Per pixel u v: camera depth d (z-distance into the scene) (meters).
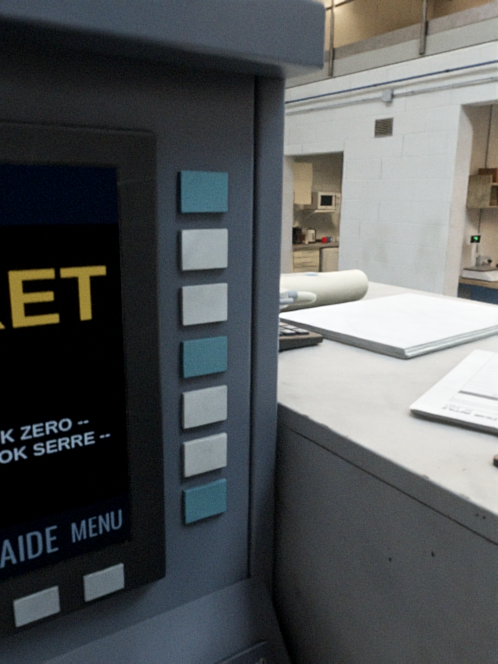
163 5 0.302
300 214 9.258
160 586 0.426
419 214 5.315
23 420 0.328
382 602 0.395
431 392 0.480
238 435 0.437
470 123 4.945
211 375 0.413
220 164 0.383
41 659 0.385
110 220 0.333
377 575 0.396
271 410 0.450
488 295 5.537
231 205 0.394
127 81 0.339
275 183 0.410
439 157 5.062
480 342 0.672
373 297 0.954
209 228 0.388
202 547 0.440
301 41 0.351
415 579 0.366
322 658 0.462
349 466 0.407
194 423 0.408
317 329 0.690
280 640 0.464
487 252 6.003
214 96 0.371
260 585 0.475
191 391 0.404
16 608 0.348
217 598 0.455
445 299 0.876
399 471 0.367
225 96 0.375
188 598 0.443
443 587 0.348
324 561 0.445
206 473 0.428
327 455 0.426
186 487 0.421
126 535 0.381
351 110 5.879
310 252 8.724
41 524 0.347
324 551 0.443
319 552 0.449
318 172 9.283
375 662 0.408
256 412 0.443
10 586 0.346
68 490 0.352
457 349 0.640
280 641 0.463
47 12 0.273
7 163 0.298
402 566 0.375
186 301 0.385
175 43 0.310
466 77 4.754
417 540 0.361
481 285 5.429
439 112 5.007
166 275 0.378
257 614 0.464
